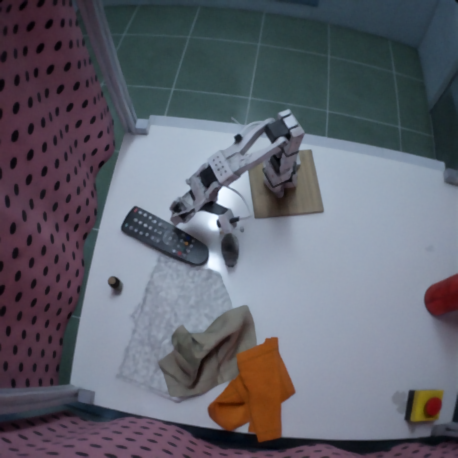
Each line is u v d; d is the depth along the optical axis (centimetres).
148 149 92.4
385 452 70.5
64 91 63.7
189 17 215.2
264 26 212.7
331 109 195.0
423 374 77.2
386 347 79.2
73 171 72.3
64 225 74.1
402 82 202.2
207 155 91.9
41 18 46.4
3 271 51.4
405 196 89.1
